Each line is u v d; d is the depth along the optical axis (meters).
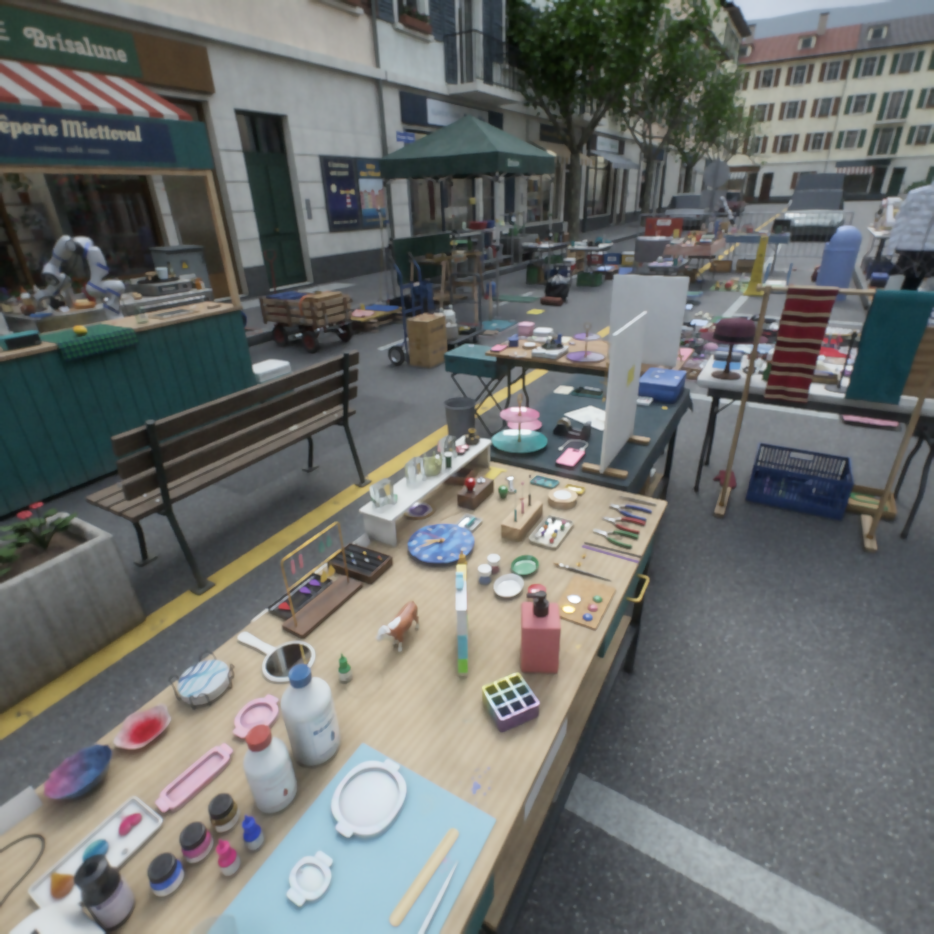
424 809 0.874
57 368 3.219
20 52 6.207
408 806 0.879
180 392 3.926
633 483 1.880
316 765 0.945
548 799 1.348
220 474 2.633
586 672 1.126
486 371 3.820
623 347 1.754
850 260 8.102
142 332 3.602
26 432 3.150
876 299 2.292
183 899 0.772
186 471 2.435
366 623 1.264
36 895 0.779
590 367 3.175
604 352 3.406
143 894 0.779
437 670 1.132
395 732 1.003
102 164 3.189
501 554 1.491
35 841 0.849
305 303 6.201
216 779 0.932
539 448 2.041
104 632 2.210
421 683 1.103
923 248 5.839
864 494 3.130
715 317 7.543
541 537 1.554
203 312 3.972
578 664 1.135
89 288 4.064
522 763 0.942
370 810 0.871
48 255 7.326
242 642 1.215
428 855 0.813
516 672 1.121
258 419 2.692
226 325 4.132
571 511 1.681
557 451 2.072
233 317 4.170
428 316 5.729
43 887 0.788
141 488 2.266
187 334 3.877
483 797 0.890
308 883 0.780
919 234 5.816
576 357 3.300
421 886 0.774
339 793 0.889
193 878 0.796
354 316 7.357
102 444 3.529
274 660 1.160
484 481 1.769
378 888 0.776
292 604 1.326
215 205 3.855
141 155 3.360
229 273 4.059
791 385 2.593
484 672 1.124
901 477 3.030
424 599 1.333
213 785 0.922
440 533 1.553
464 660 1.093
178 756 0.973
